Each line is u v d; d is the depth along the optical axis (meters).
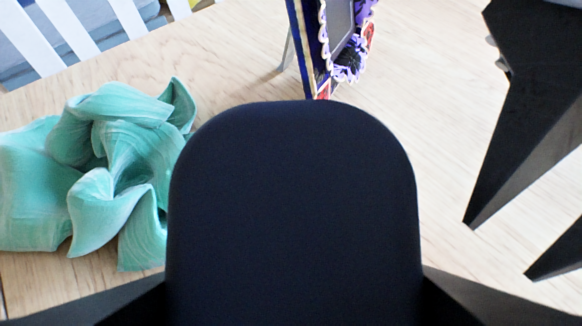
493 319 0.056
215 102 0.291
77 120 0.227
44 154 0.233
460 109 0.266
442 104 0.271
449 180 0.230
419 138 0.253
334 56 0.263
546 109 0.086
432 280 0.079
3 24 0.444
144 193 0.203
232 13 0.369
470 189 0.225
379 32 0.331
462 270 0.196
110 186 0.196
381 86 0.287
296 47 0.219
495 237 0.205
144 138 0.224
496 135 0.094
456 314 0.066
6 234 0.217
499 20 0.098
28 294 0.206
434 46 0.313
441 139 0.251
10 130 0.290
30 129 0.270
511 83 0.093
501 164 0.092
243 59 0.322
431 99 0.275
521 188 0.098
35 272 0.214
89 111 0.219
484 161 0.096
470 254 0.201
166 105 0.244
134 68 0.326
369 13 0.271
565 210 0.212
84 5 1.068
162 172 0.211
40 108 0.303
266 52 0.326
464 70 0.291
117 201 0.189
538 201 0.217
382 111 0.271
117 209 0.191
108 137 0.212
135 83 0.313
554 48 0.086
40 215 0.211
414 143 0.250
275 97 0.289
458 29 0.324
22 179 0.223
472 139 0.249
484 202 0.094
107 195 0.193
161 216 0.223
